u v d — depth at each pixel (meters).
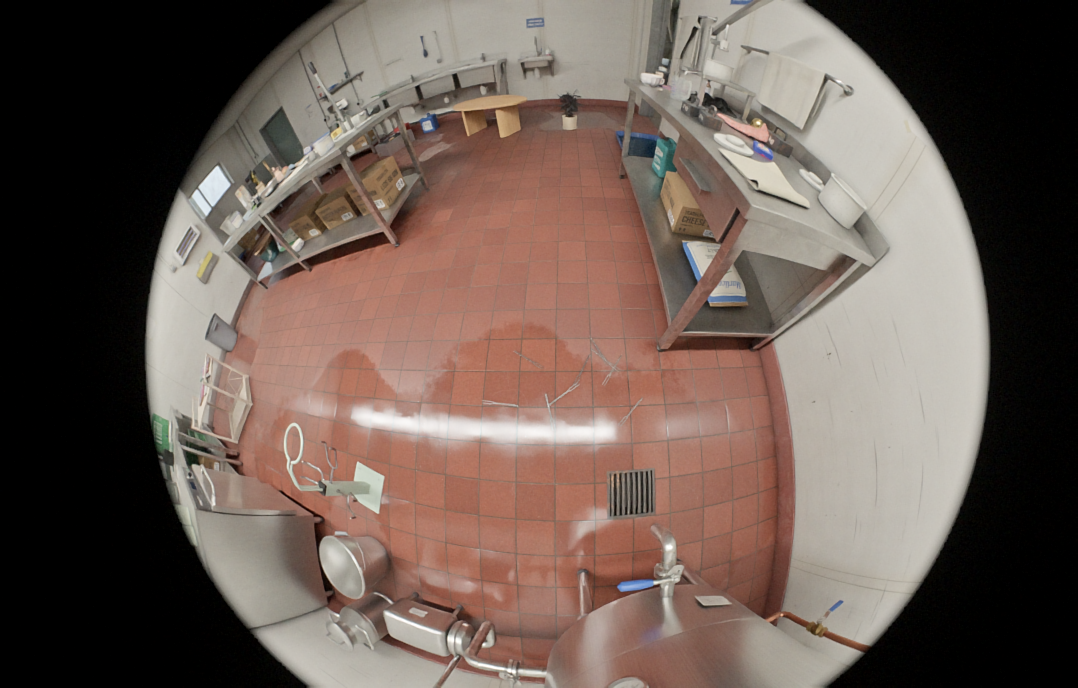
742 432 0.974
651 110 2.396
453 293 1.276
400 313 1.241
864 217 0.357
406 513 0.851
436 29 1.122
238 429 0.843
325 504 0.811
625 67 2.009
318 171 0.737
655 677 0.156
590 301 1.238
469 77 1.786
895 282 0.305
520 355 1.134
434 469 0.938
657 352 1.132
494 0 0.883
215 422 0.846
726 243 0.530
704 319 0.970
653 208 1.246
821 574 0.391
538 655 0.583
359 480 0.886
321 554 0.513
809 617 0.300
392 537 0.796
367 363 1.128
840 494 0.479
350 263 1.446
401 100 1.815
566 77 2.226
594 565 0.788
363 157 2.550
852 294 0.512
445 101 2.141
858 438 0.463
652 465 0.944
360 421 1.006
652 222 1.196
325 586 0.580
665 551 0.466
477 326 1.195
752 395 1.038
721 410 1.019
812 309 0.738
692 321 0.966
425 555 0.779
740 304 0.964
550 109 2.569
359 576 0.611
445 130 2.463
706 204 0.575
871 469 0.367
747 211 0.384
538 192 1.613
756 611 0.582
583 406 1.045
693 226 1.105
